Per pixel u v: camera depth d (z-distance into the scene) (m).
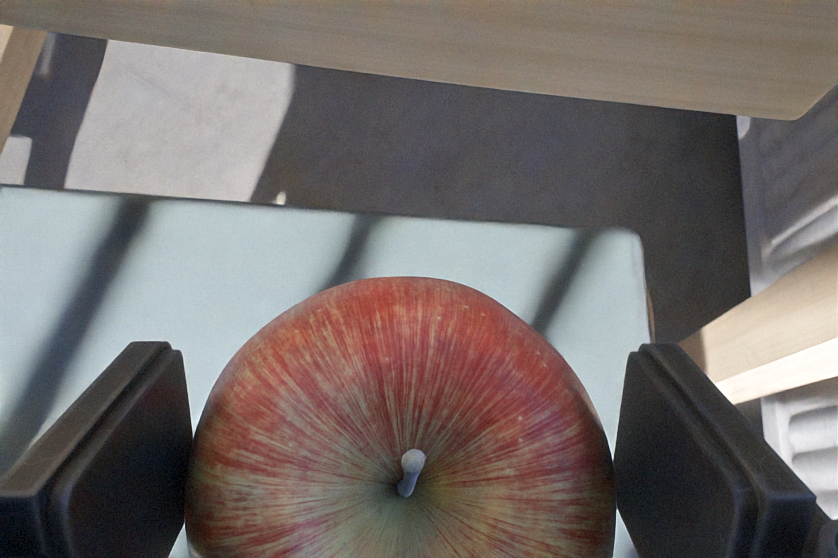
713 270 0.823
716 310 0.804
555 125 0.889
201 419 0.100
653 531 0.095
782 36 0.126
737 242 0.839
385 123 0.877
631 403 0.104
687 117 0.904
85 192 0.327
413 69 0.145
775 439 0.588
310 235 0.322
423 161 0.859
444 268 0.320
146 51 0.897
